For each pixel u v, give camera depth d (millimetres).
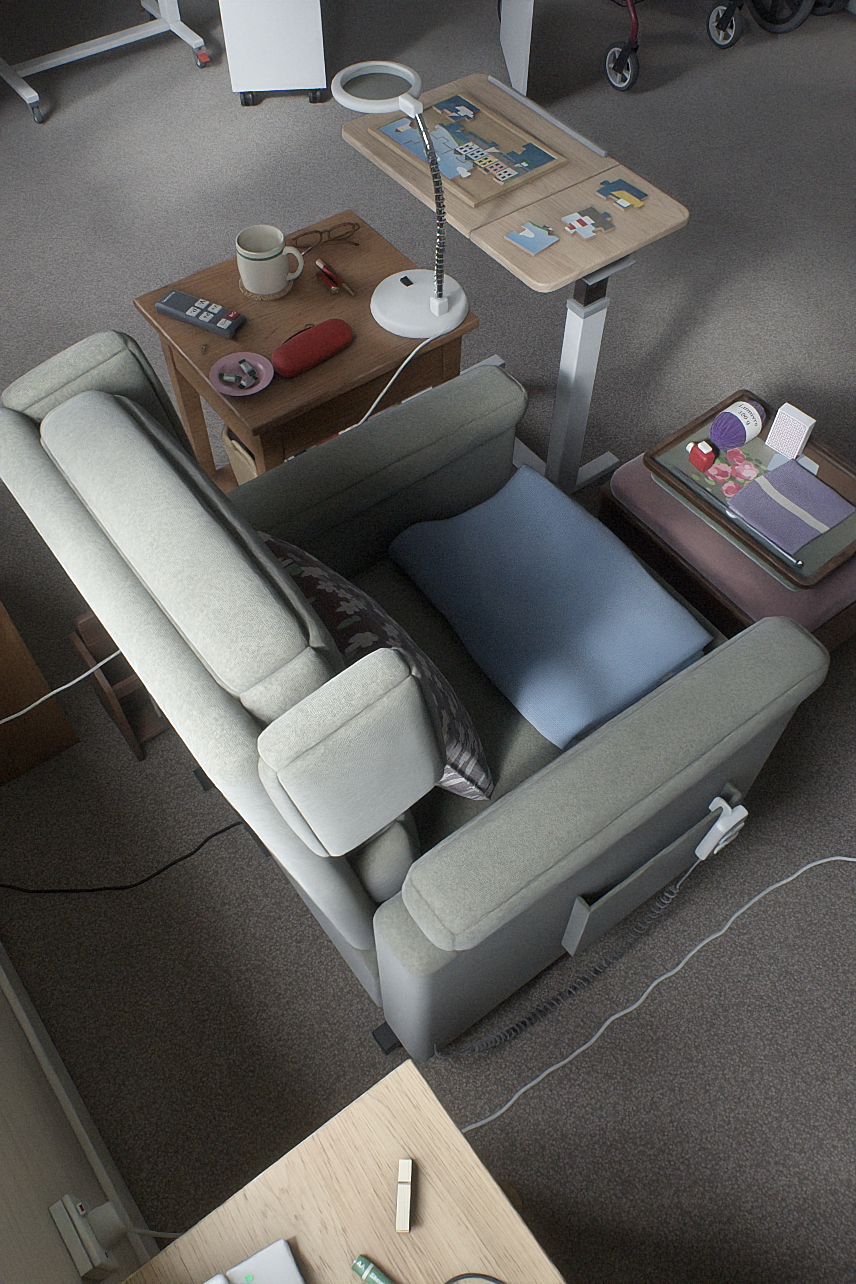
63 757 2040
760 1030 1755
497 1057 1727
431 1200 988
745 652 1421
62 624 2222
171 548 945
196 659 918
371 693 878
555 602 1639
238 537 979
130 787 2004
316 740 867
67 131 3322
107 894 1882
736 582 1861
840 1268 1559
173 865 1914
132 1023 1754
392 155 1933
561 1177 1626
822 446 1957
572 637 1592
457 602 1598
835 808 1989
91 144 3280
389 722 903
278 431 1765
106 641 1843
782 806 1991
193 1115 1673
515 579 1652
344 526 1658
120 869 1909
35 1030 1643
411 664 901
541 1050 1734
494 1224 977
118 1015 1761
